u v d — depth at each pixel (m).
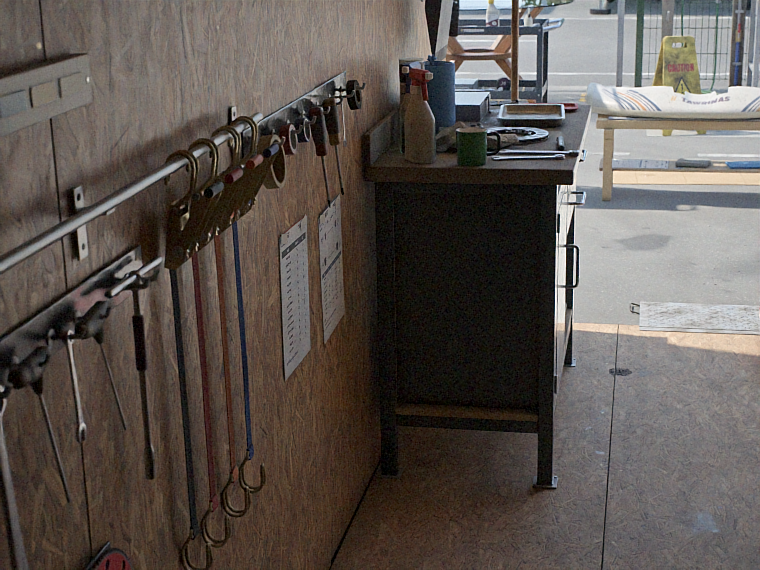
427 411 3.458
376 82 3.416
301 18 2.634
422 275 3.394
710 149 7.908
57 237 1.448
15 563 1.393
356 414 3.313
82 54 1.567
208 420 2.081
